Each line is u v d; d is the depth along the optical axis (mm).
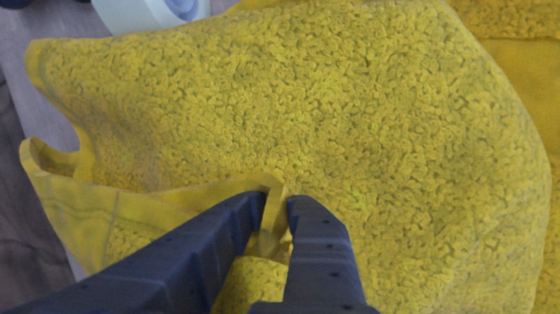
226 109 115
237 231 103
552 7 119
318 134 114
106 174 158
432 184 105
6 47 212
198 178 125
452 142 104
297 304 51
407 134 107
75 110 145
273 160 118
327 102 111
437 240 102
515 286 122
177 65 115
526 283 123
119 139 144
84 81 127
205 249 86
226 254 98
